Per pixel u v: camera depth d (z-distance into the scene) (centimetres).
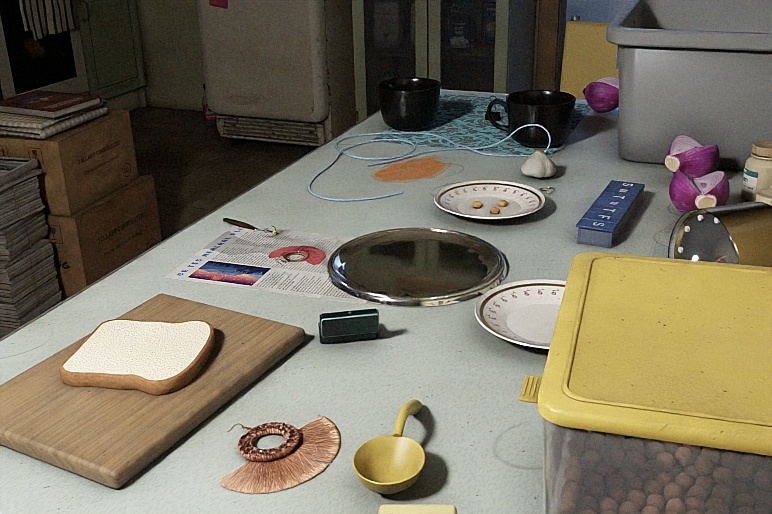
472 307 89.1
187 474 65.1
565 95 141.4
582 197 118.5
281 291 93.5
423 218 112.5
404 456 64.7
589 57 207.8
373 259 100.5
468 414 71.5
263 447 68.0
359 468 62.8
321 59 370.2
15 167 236.5
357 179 127.6
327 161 136.0
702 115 125.2
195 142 421.4
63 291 261.8
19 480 64.9
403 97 145.6
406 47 371.7
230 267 99.6
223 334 81.6
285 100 382.0
